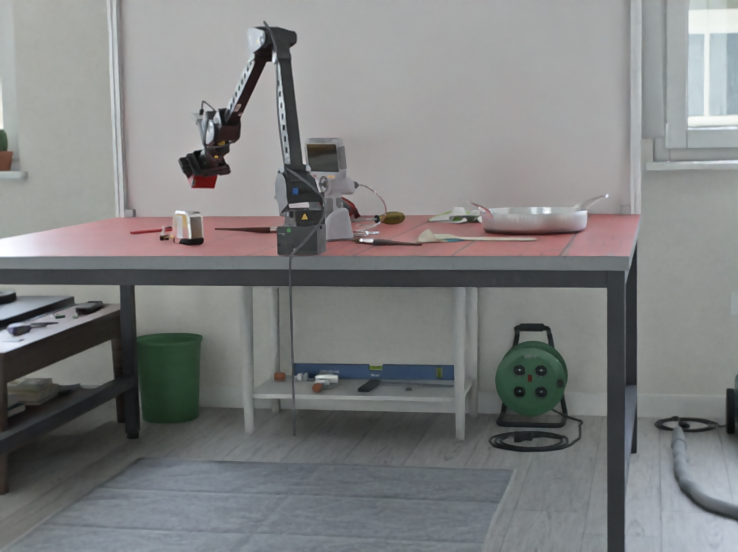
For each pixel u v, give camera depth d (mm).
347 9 4454
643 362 4888
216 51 4559
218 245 3538
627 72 4294
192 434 4772
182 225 3569
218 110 3687
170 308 5215
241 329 4708
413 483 4058
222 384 5207
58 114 5217
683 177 4791
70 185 5239
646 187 4819
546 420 4875
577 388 4944
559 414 4839
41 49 5202
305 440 4648
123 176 4649
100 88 5173
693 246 4810
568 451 4420
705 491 3921
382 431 4757
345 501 3882
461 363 4572
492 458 4351
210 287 5174
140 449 4568
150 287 5221
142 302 5234
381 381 4874
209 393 5209
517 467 4233
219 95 4574
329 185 3586
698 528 3575
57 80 5203
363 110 4479
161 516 3772
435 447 4511
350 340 5090
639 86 4262
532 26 4338
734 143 4839
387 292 5043
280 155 4553
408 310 5035
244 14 4526
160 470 4271
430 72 4421
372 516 3730
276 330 5041
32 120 5241
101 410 5203
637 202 4302
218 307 5177
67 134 5219
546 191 4386
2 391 4010
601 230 3749
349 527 3634
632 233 3635
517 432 4547
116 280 3339
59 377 5335
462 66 4397
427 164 4455
